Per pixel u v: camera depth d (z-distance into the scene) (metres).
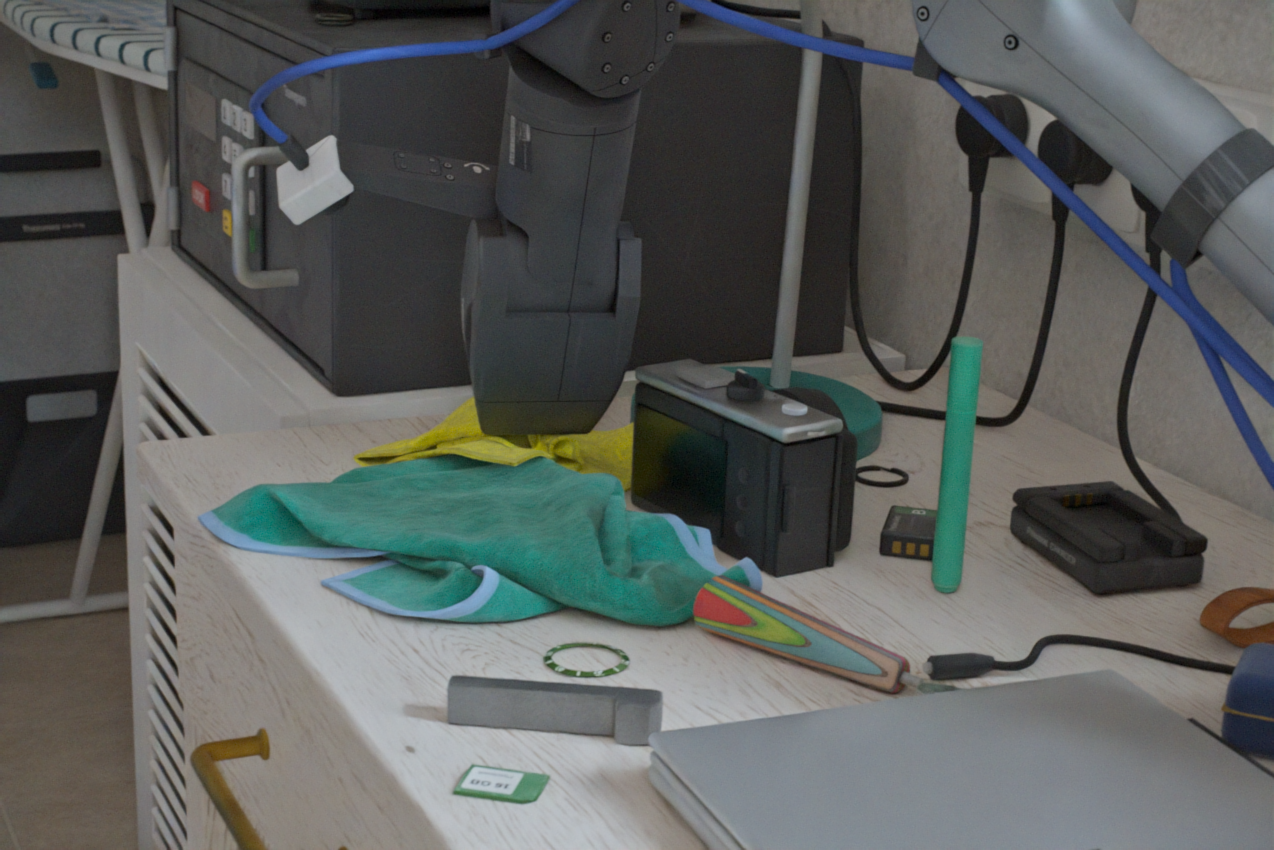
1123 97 0.813
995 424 1.301
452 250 1.324
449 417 1.240
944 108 1.433
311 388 1.340
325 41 1.286
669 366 1.131
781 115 1.394
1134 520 1.097
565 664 0.947
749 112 1.383
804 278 1.438
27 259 3.105
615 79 1.013
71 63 3.050
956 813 0.773
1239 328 1.188
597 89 1.011
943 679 0.948
